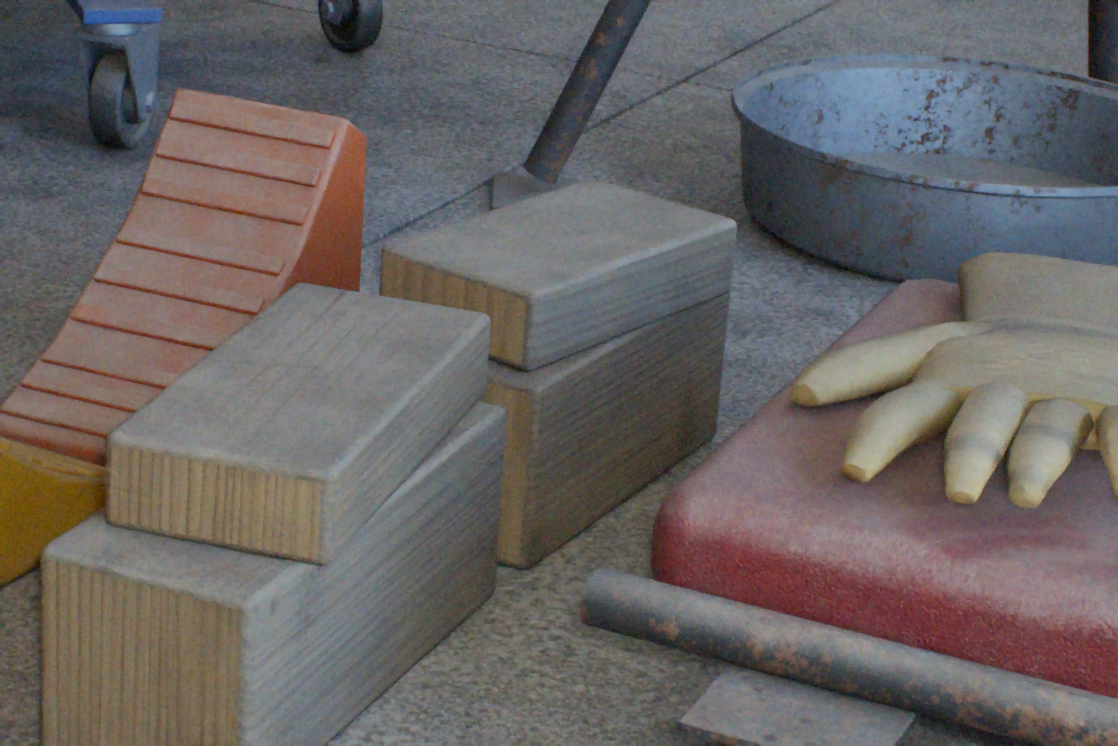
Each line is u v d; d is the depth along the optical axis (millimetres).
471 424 1093
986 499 966
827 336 1489
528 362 1150
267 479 947
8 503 1109
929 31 2212
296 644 967
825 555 934
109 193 1641
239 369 1028
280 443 963
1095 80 1776
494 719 1044
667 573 963
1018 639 911
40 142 1732
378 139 1795
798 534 940
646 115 1901
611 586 948
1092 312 1102
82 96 1842
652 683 1082
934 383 1012
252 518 954
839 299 1551
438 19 2128
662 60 2055
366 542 1007
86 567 950
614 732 1041
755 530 945
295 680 972
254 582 940
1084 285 1131
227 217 1324
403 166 1740
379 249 1576
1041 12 2311
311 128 1328
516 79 1969
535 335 1146
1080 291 1125
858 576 930
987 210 1538
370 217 1633
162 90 1871
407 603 1056
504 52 2043
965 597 916
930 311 1158
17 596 1115
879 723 907
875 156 1810
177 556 956
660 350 1245
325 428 979
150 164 1347
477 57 2023
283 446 960
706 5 2244
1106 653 899
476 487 1100
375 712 1042
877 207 1559
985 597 913
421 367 1044
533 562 1173
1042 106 1795
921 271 1564
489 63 2008
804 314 1522
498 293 1149
